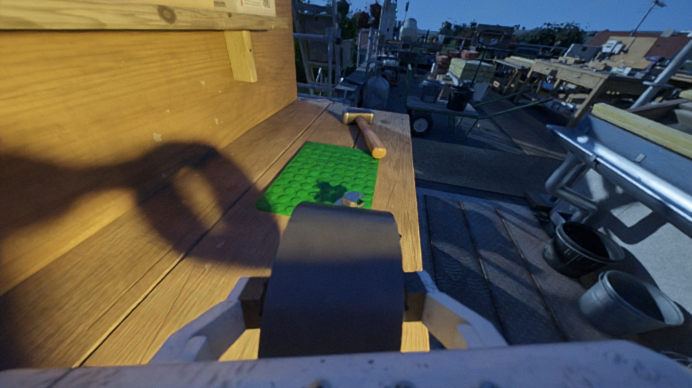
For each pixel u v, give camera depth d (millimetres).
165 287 241
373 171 461
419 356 60
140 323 212
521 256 1402
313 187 401
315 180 419
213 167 435
